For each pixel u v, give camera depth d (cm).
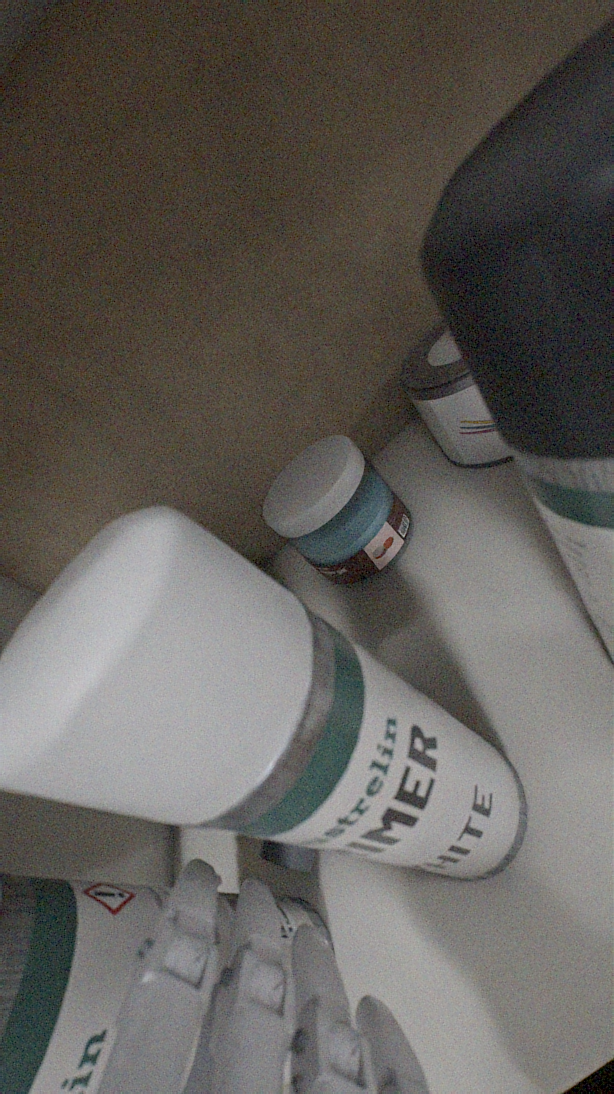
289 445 32.8
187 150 22.5
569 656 16.4
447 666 19.7
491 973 12.7
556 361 5.1
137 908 11.8
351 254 27.7
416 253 29.0
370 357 31.5
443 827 10.6
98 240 23.1
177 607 5.6
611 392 5.1
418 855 10.8
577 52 5.5
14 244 22.1
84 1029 9.3
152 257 24.3
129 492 30.4
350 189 25.9
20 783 5.2
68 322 24.4
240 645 6.3
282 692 6.8
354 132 24.6
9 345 24.1
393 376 32.9
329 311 28.9
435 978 13.5
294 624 7.6
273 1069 7.2
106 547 6.9
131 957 10.7
